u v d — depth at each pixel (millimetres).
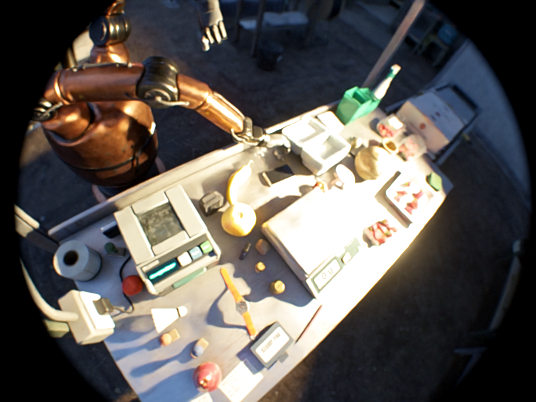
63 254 525
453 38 3356
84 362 1075
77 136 599
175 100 516
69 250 533
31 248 1245
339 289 759
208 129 2015
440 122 1228
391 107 1331
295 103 2452
